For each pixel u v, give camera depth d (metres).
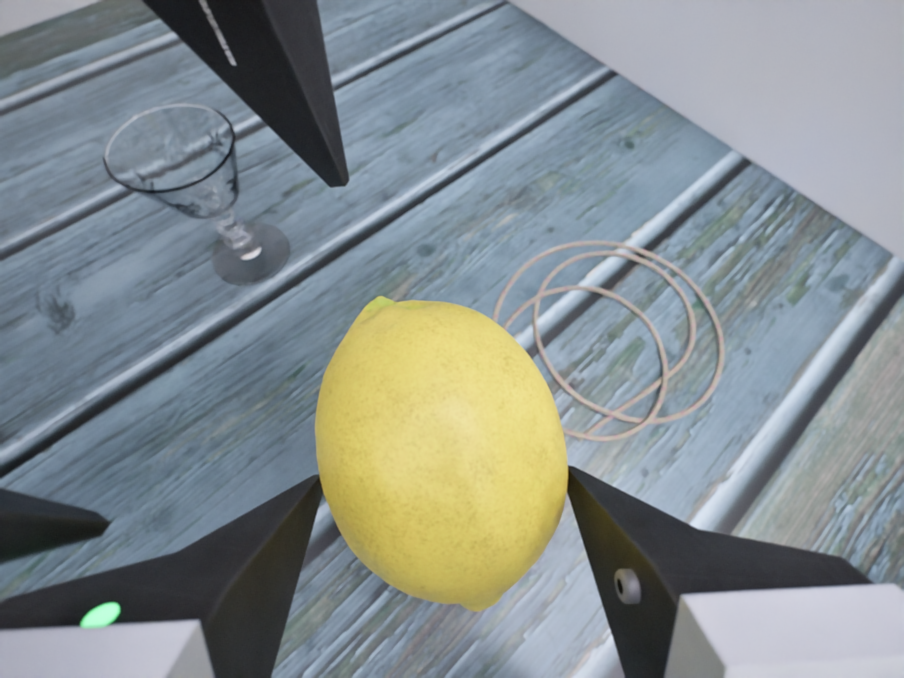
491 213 0.400
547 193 0.414
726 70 0.412
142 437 0.301
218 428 0.306
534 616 0.267
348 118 0.445
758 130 0.423
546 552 0.282
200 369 0.324
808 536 0.294
